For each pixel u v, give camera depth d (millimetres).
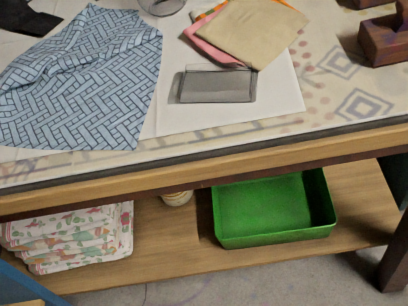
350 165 1140
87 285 1063
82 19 687
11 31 740
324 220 1053
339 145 510
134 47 645
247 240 994
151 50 636
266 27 599
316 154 521
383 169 1335
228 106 539
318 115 505
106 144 534
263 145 509
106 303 1251
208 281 1237
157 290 1248
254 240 998
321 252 1008
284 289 1184
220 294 1207
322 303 1143
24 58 623
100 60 636
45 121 581
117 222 1078
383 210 1045
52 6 769
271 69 566
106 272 1075
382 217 1034
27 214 620
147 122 547
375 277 1160
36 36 714
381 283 1114
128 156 519
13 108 608
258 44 585
